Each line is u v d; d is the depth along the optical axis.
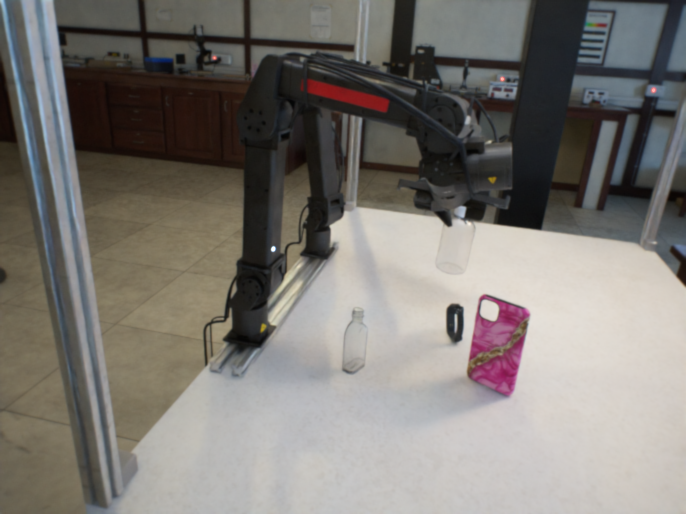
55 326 0.484
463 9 4.733
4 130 5.477
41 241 0.451
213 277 2.782
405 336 0.943
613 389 0.829
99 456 0.539
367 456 0.663
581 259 1.355
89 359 0.501
